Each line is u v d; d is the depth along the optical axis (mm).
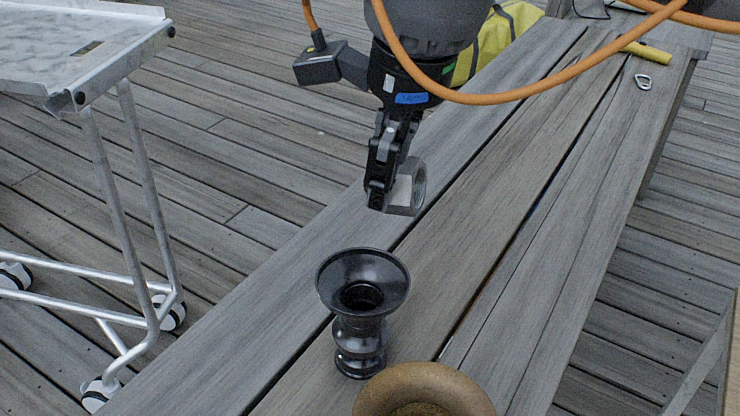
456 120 1269
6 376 1471
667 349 1594
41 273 1775
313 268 884
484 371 739
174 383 713
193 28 3468
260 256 1863
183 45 3251
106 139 2431
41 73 855
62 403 1414
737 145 2505
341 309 640
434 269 889
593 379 1510
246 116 2604
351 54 501
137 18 1048
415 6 400
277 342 769
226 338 772
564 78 359
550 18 1821
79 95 819
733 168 2352
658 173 2308
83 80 829
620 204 1034
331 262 692
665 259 1895
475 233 960
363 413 457
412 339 778
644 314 1696
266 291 843
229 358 746
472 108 1316
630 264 1870
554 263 905
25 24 1017
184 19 3589
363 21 3620
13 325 1608
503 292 852
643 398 1477
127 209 2042
